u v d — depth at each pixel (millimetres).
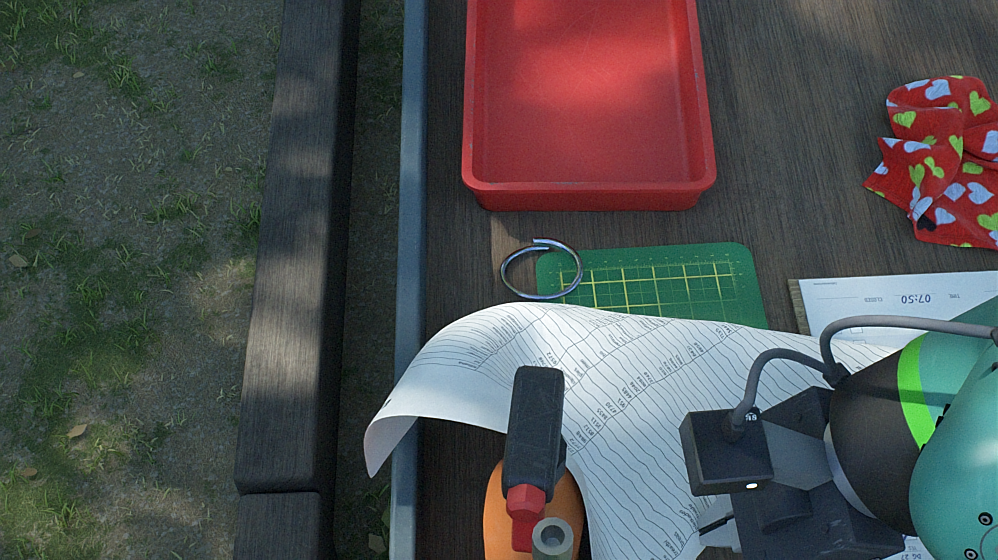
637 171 1104
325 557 1686
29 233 2182
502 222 1076
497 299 1027
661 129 1134
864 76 1175
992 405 526
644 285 1030
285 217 1932
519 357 886
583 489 770
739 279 1033
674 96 1159
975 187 1090
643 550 844
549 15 1226
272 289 1850
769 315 1014
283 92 2093
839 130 1135
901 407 676
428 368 832
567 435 881
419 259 967
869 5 1234
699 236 1064
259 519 1640
